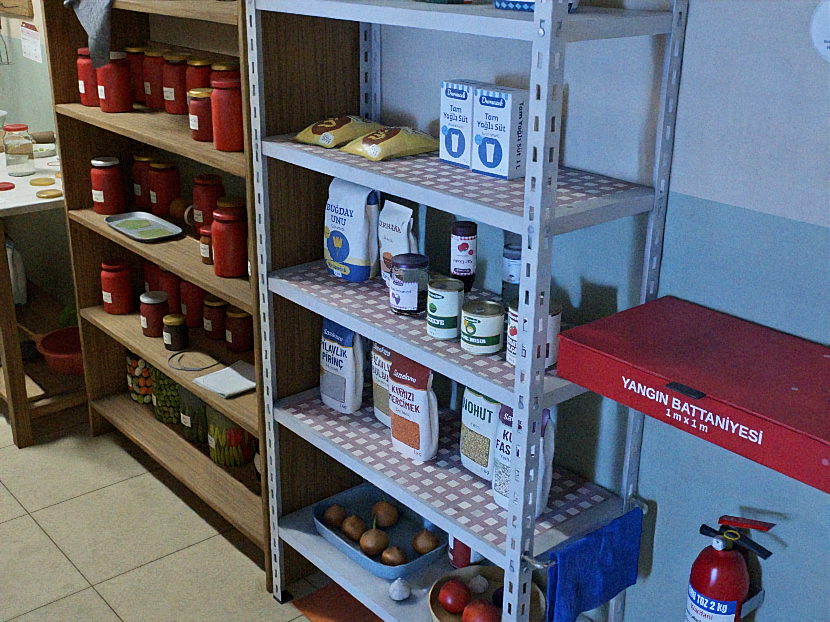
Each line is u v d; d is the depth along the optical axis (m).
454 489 2.147
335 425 2.419
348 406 2.465
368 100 2.471
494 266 2.278
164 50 3.100
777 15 1.622
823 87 1.590
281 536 2.629
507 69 2.109
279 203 2.410
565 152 2.037
